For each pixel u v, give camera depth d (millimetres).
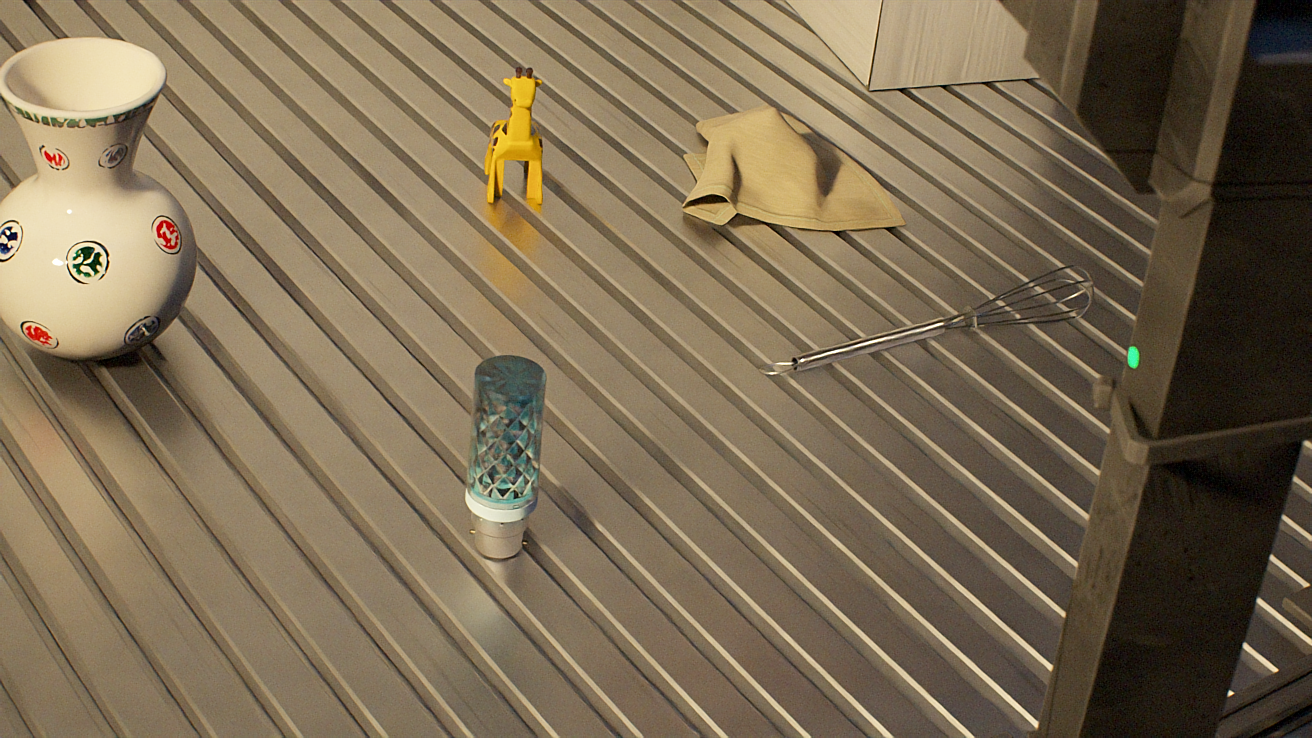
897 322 1212
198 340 1142
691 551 1026
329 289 1173
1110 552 509
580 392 1117
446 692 924
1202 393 481
